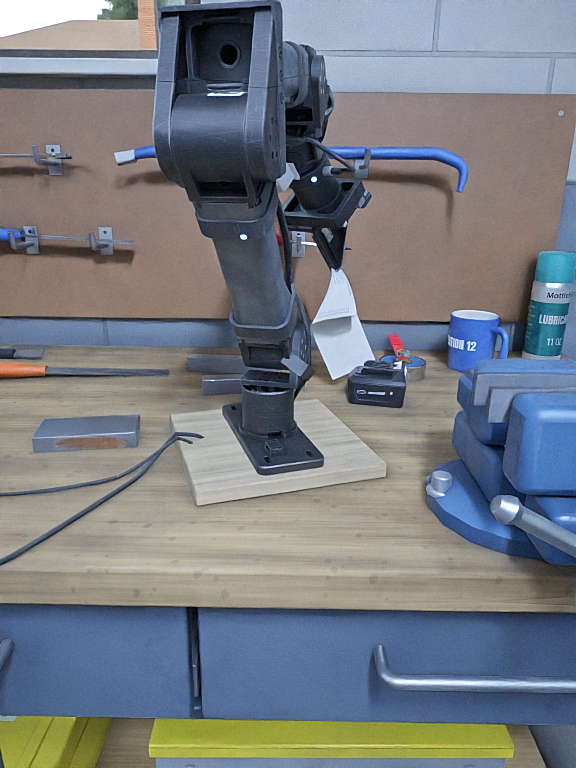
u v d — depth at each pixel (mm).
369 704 542
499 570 466
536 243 1037
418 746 793
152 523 526
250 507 555
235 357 963
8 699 545
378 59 953
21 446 680
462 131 976
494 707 541
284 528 521
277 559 477
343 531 517
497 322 949
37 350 1031
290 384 627
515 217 1022
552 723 547
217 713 548
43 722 932
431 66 956
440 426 752
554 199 1011
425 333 1110
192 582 467
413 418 777
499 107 963
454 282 1063
